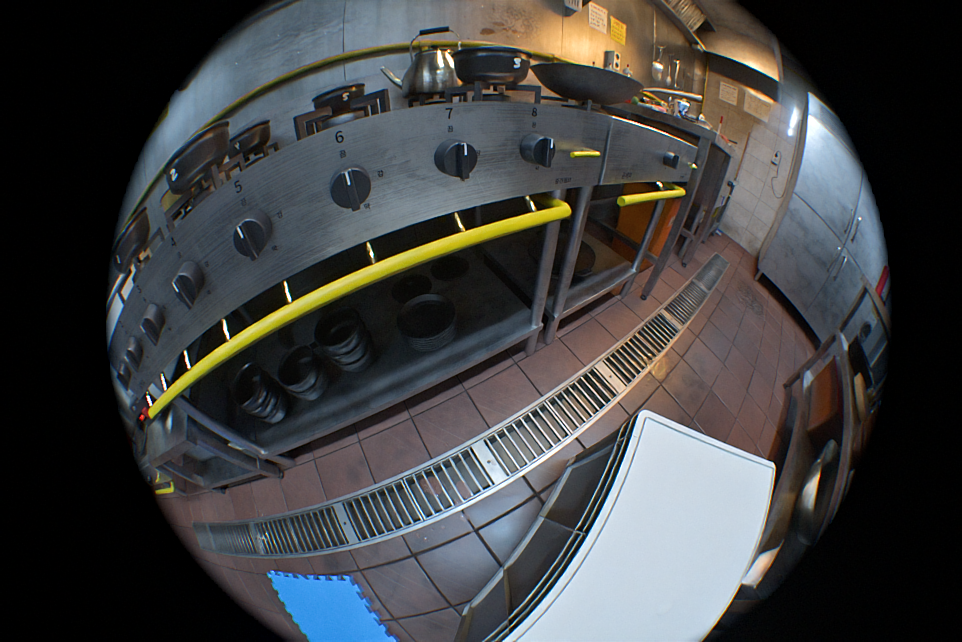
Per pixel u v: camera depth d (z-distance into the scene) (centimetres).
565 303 81.7
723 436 59.2
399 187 23.4
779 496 21.1
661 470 24.8
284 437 45.4
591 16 47.8
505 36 51.8
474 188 28.7
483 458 63.3
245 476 35.1
